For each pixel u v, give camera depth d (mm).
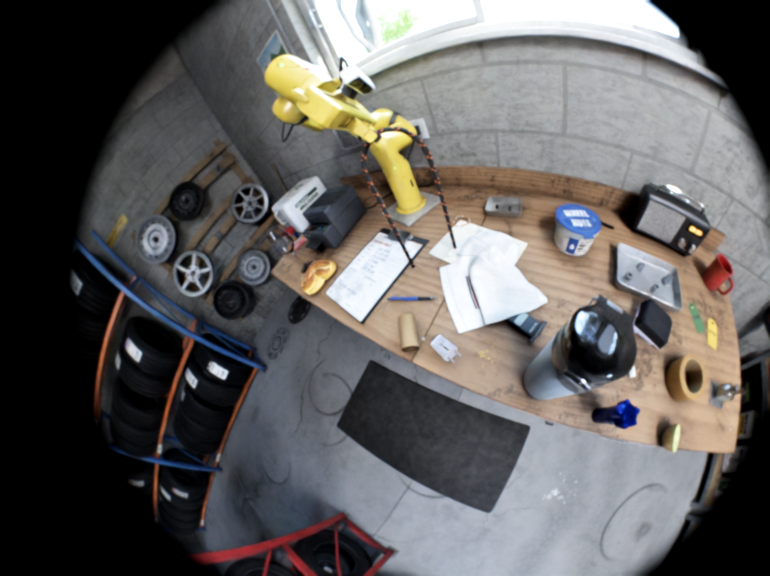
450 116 540
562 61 237
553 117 390
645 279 343
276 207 1040
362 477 943
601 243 445
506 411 1006
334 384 1389
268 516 716
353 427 1160
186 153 747
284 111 241
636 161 327
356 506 814
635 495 381
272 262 2038
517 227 560
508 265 478
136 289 598
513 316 404
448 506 749
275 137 927
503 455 859
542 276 450
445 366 402
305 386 1436
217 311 1369
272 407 1382
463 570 433
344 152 881
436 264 563
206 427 932
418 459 961
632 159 333
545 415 291
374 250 671
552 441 819
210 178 1063
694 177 205
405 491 857
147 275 707
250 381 1528
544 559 355
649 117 205
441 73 411
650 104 176
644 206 340
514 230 556
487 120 501
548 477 702
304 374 1506
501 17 224
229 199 1324
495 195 676
